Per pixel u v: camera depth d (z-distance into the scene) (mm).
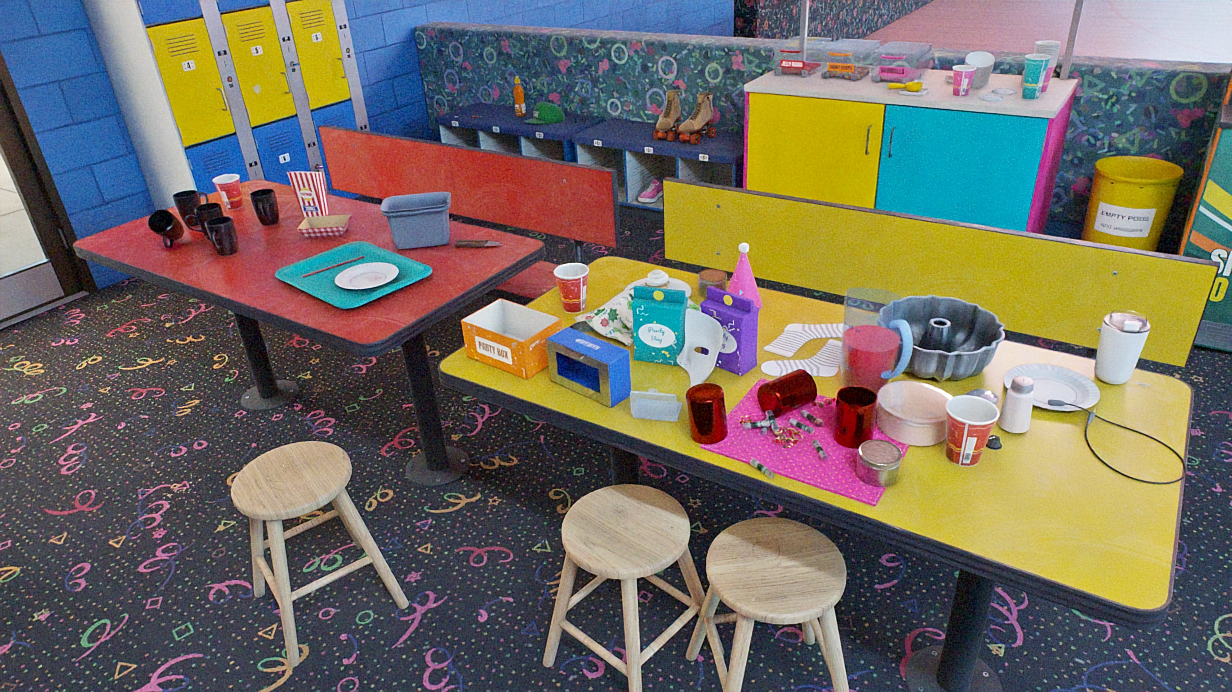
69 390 3417
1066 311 2164
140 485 2836
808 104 3689
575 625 2205
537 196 3012
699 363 1845
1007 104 3264
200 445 3023
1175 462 1516
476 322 1986
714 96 4577
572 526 1885
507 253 2527
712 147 4368
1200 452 2680
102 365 3586
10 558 2554
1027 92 3298
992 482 1496
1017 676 1996
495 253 2533
